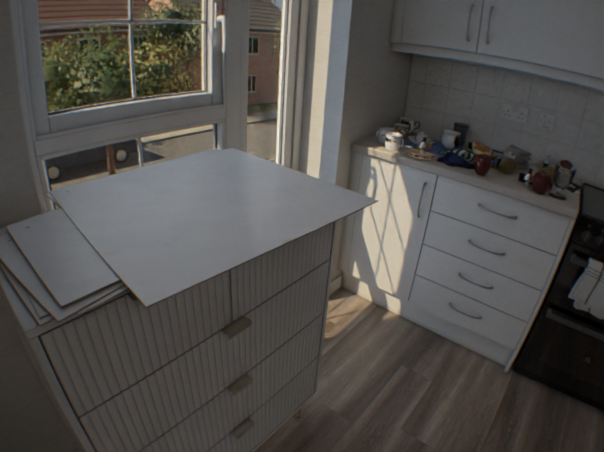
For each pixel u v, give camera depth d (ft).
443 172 5.197
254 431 3.630
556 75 4.531
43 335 1.558
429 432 4.571
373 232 6.413
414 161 5.438
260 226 2.402
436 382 5.376
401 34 5.778
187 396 2.582
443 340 6.227
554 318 4.653
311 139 6.111
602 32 3.877
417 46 5.737
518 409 4.845
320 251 3.423
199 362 2.567
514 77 5.706
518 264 4.923
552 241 4.510
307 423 4.675
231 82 4.697
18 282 1.752
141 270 1.872
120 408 2.088
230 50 4.493
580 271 4.380
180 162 3.482
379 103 6.368
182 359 2.413
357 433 4.561
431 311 6.134
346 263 7.040
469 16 4.887
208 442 3.008
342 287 7.512
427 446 4.374
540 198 4.413
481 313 5.530
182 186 2.938
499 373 5.517
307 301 3.557
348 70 5.328
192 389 2.607
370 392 5.192
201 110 4.498
